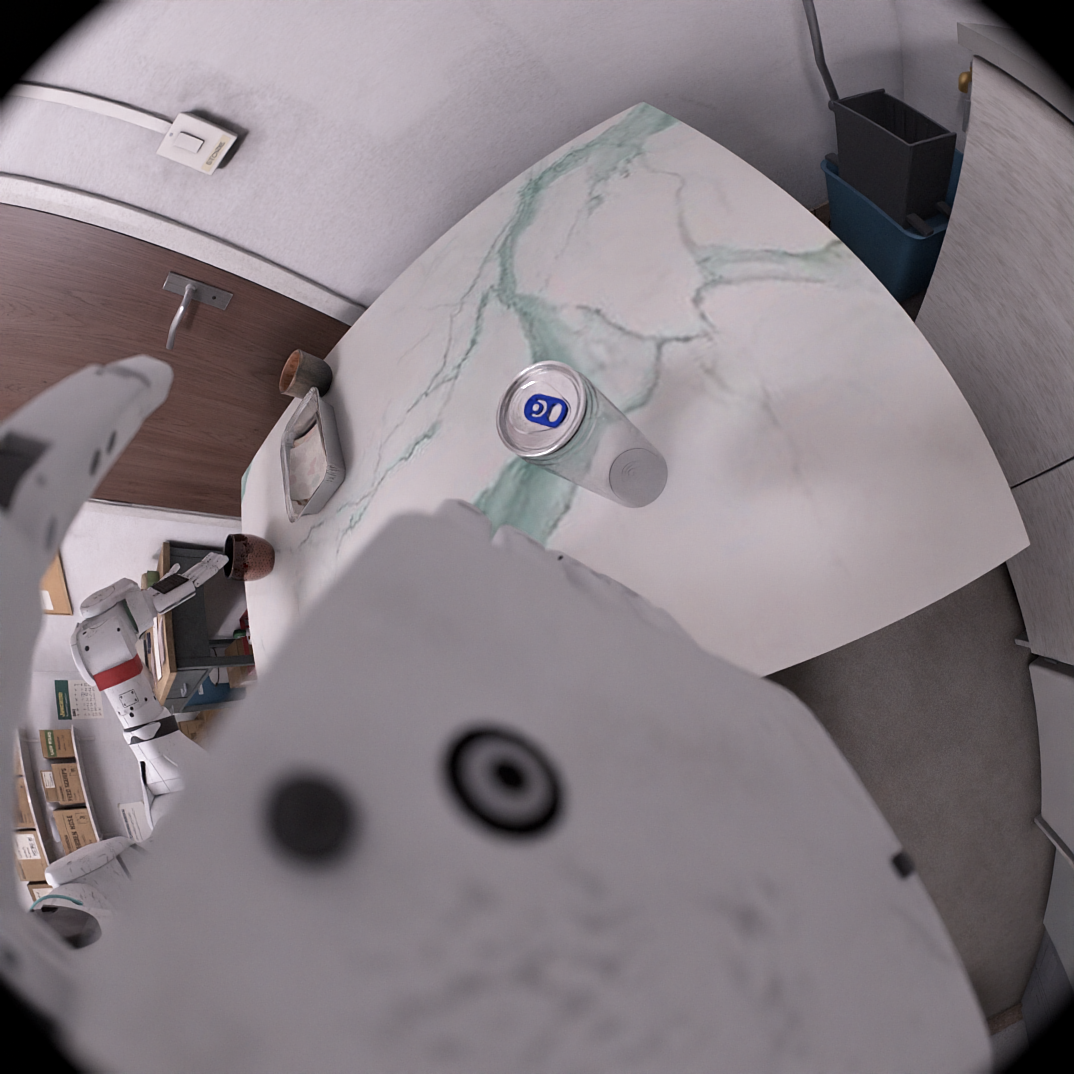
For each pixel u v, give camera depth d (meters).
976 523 0.186
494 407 0.429
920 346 0.208
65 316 0.324
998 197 0.132
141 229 0.311
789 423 0.272
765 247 0.278
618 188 0.365
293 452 0.647
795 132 0.491
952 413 0.196
